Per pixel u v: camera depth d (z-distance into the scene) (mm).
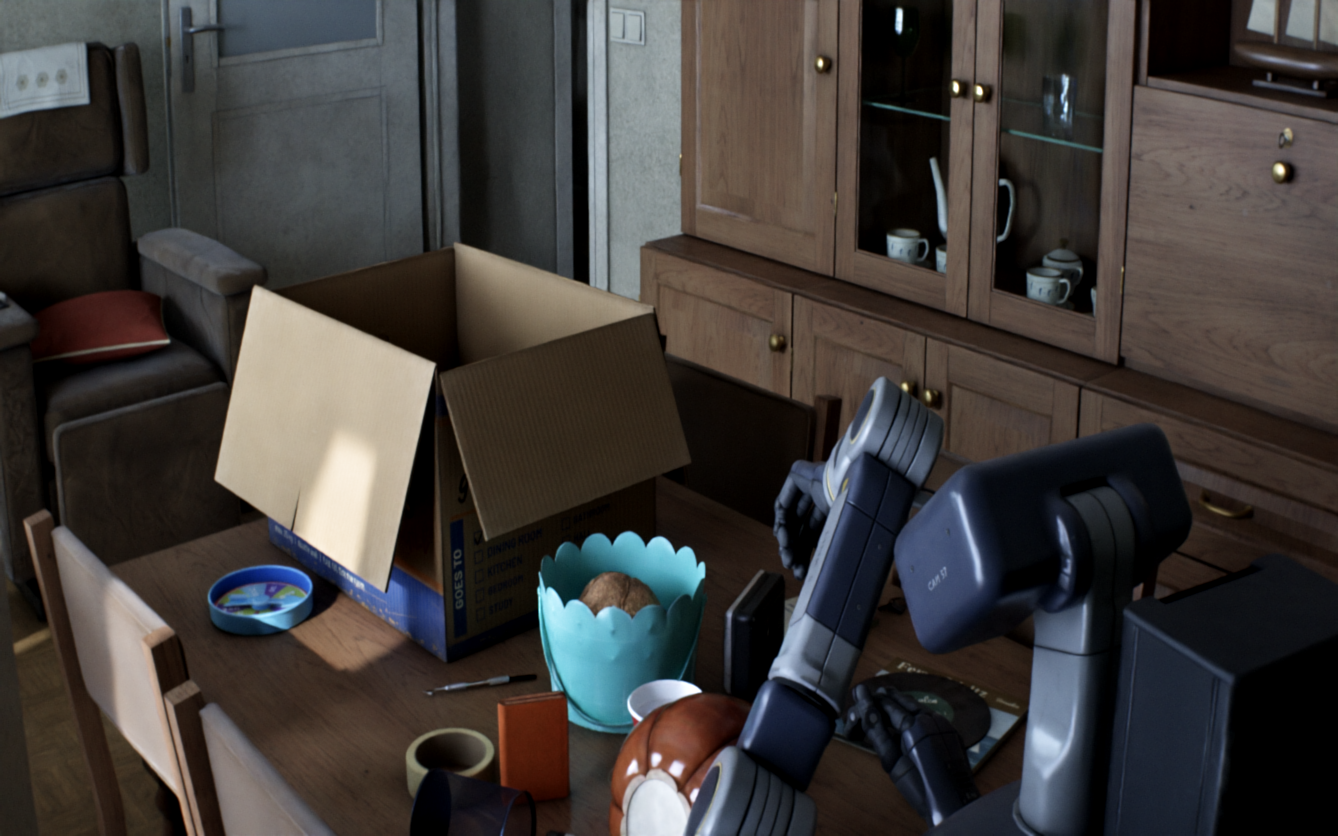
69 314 3966
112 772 1999
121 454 3818
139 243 4397
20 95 4128
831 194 3616
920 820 1580
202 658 1887
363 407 1884
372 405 1872
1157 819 810
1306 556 2651
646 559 1871
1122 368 3072
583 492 1891
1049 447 947
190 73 4974
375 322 2259
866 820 1583
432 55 5580
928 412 1340
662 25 4576
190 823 1664
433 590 1878
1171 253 2930
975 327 3319
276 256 5309
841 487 1342
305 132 5293
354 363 1912
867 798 1620
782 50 3667
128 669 1755
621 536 1872
